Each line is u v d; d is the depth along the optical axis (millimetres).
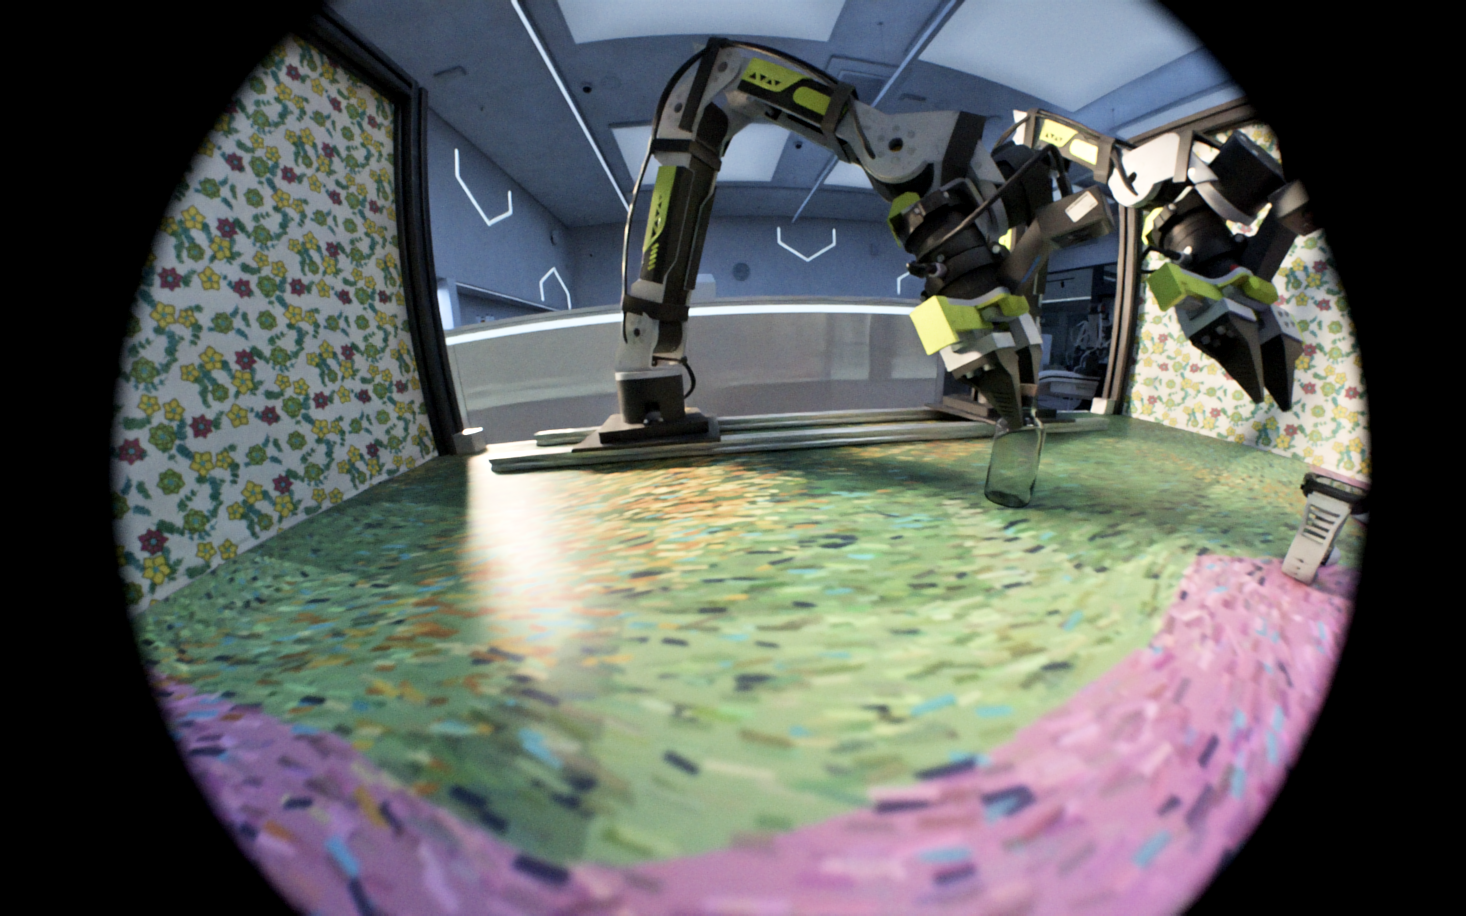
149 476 117
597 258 6723
